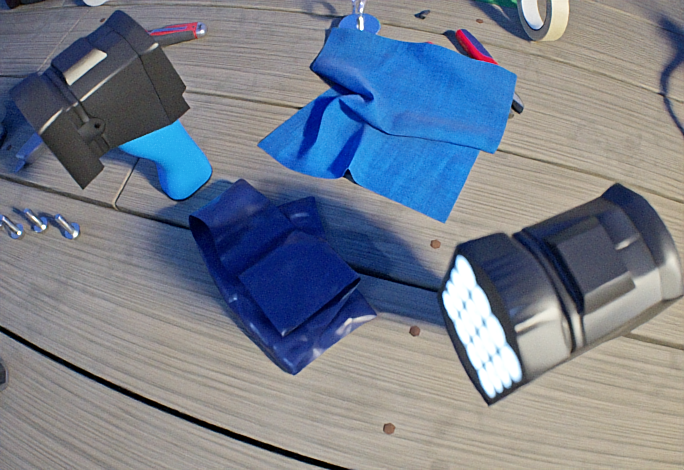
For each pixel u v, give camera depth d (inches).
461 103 22.20
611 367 16.36
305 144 21.57
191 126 22.57
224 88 23.62
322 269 16.98
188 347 17.67
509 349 8.83
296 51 24.57
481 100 21.97
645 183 19.95
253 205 18.91
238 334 17.83
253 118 22.53
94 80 12.82
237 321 18.06
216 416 16.46
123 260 19.47
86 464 15.60
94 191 21.22
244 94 23.33
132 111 14.58
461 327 11.57
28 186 21.79
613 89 22.67
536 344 8.31
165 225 20.13
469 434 15.75
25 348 17.79
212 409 16.58
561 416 15.74
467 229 19.31
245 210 18.64
